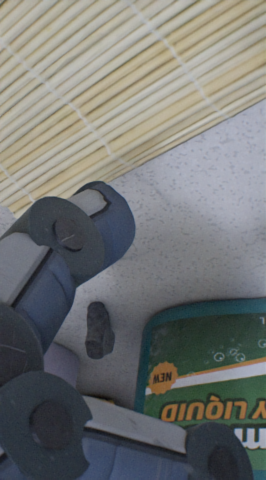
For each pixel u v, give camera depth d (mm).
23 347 76
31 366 76
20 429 61
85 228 98
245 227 287
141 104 232
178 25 201
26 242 89
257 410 285
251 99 217
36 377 66
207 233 298
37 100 243
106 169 264
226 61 207
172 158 263
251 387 294
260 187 263
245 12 189
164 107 231
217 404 296
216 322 328
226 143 248
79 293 368
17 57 226
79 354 434
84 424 66
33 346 78
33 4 206
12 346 75
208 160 258
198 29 201
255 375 297
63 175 272
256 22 190
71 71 227
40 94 240
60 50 220
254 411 285
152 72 220
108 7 201
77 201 103
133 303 364
